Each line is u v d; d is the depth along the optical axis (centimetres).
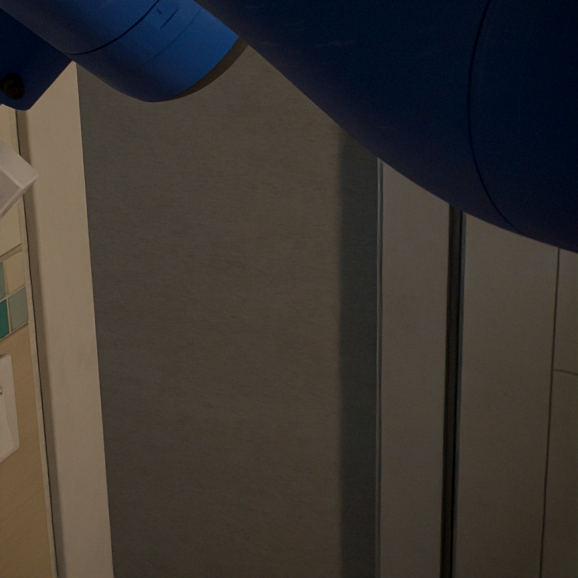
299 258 226.3
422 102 40.8
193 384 245.7
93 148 239.2
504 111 38.2
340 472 236.5
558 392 198.2
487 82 38.6
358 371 228.0
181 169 231.8
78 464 115.8
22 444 108.5
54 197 107.1
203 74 61.2
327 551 243.6
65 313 110.8
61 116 106.4
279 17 43.0
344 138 215.1
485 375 203.5
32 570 112.3
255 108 221.0
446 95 40.0
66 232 109.3
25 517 110.3
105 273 247.1
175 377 247.2
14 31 67.3
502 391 202.9
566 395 197.7
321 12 42.1
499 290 197.8
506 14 38.1
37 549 112.5
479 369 203.6
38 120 103.8
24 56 68.1
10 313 104.6
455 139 40.3
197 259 236.3
